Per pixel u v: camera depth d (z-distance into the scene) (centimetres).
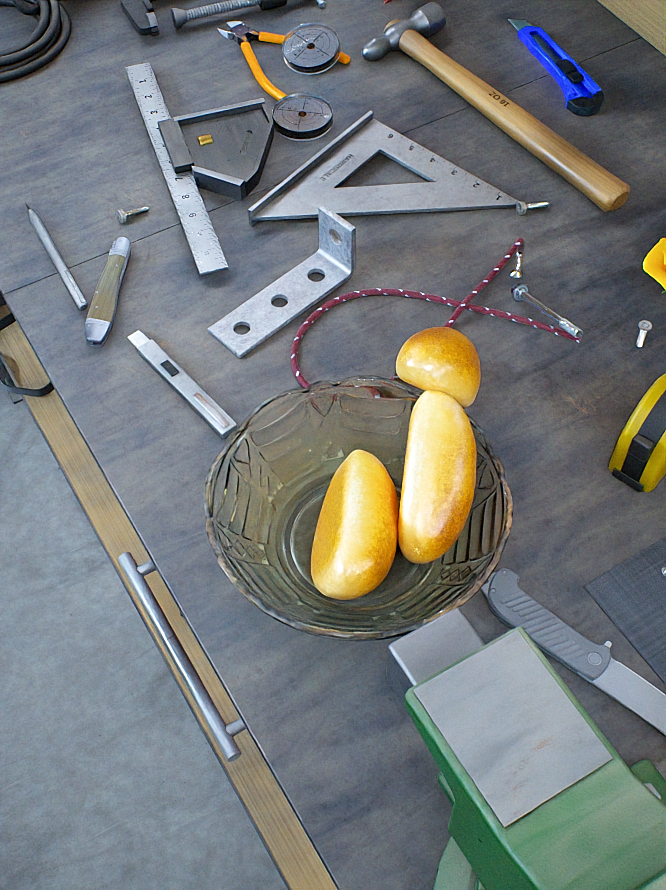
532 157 107.4
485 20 120.0
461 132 109.5
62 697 171.2
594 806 58.4
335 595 75.1
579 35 118.3
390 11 121.0
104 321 94.3
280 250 100.5
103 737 167.5
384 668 77.3
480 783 59.3
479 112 111.2
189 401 89.8
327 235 97.0
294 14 120.8
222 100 112.6
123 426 89.3
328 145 105.5
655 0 113.7
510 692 62.2
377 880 69.2
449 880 67.7
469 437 78.9
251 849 158.0
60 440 171.9
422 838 70.7
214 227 102.2
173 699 170.9
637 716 75.2
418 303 96.7
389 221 102.5
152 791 162.8
